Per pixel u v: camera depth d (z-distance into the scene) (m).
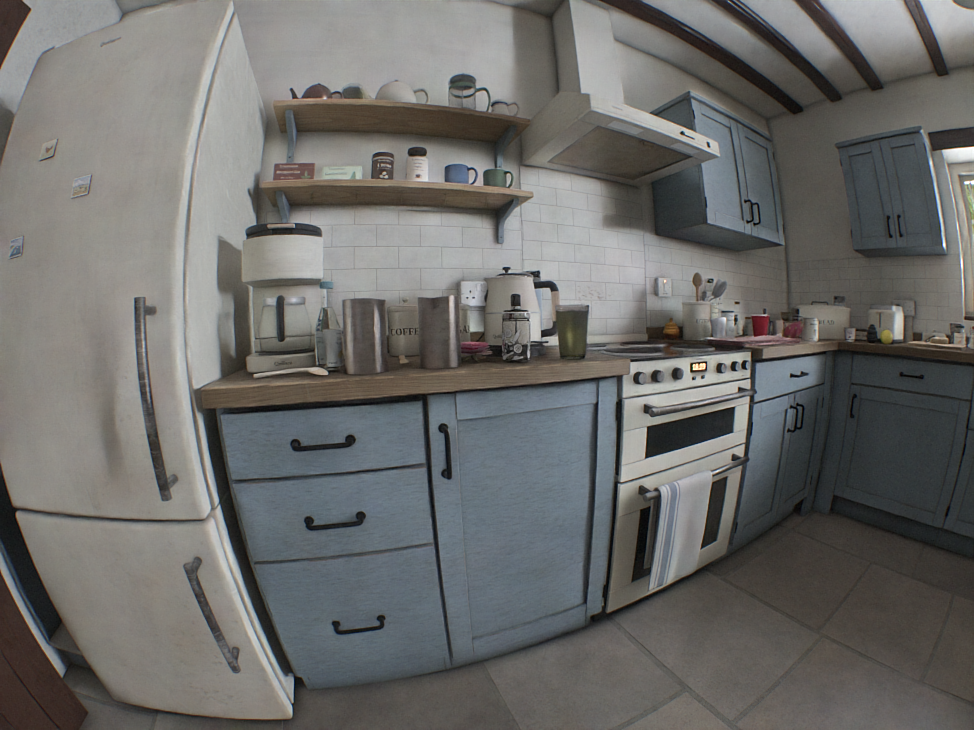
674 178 1.550
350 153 1.192
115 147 0.414
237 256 0.893
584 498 0.965
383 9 1.141
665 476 1.071
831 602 0.918
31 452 0.371
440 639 0.836
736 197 1.509
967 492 0.775
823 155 1.778
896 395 1.187
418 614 0.808
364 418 0.734
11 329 0.339
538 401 0.877
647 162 1.357
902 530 1.108
